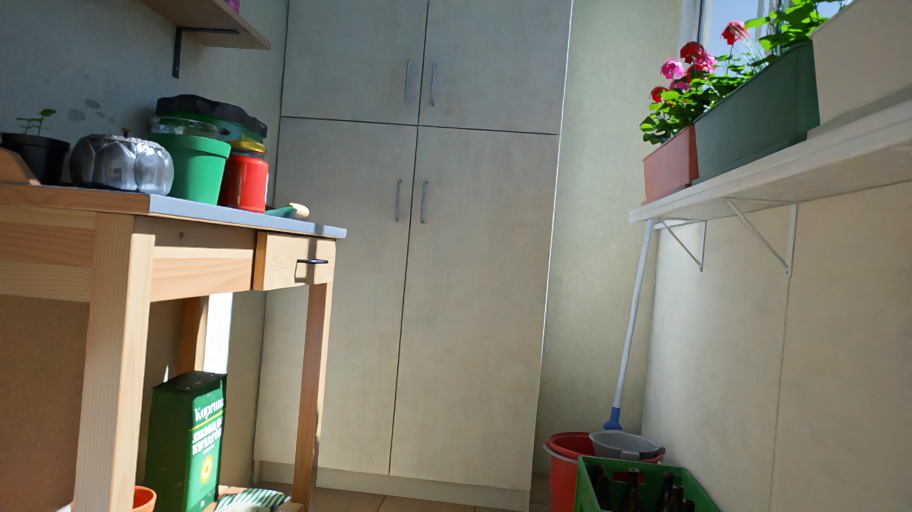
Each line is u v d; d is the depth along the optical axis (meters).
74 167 0.745
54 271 0.719
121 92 1.234
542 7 1.955
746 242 1.463
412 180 1.994
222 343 1.762
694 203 1.224
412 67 1.992
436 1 1.984
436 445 1.992
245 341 1.916
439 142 1.986
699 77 1.535
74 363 1.165
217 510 1.370
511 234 1.967
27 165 0.724
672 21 2.346
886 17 0.669
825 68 0.795
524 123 1.962
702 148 1.297
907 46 0.636
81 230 0.716
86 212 0.715
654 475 1.764
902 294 0.876
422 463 1.996
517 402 1.968
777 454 1.215
